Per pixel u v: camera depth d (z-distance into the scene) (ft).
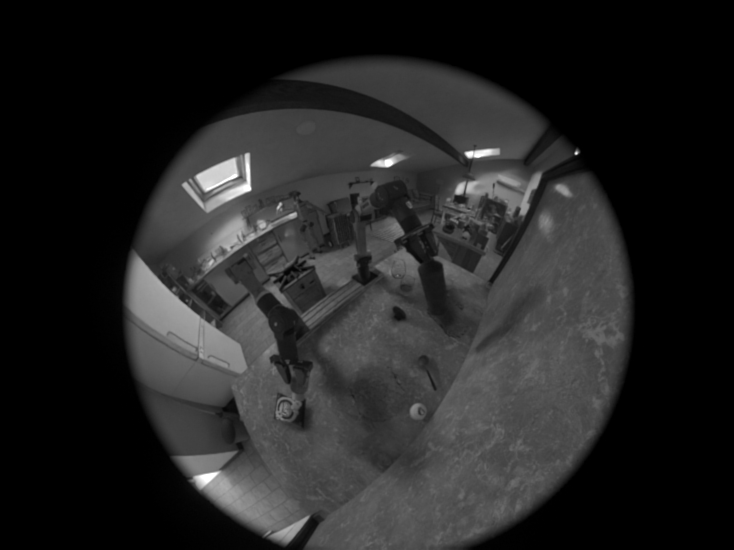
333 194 8.511
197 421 1.282
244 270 0.930
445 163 9.589
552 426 0.178
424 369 1.828
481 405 0.764
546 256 0.749
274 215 6.322
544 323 0.565
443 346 2.024
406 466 0.851
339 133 2.955
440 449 0.739
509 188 7.915
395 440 1.271
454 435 0.757
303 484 0.805
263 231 5.503
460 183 11.291
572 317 0.325
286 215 6.918
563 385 0.237
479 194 10.794
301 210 5.686
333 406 1.539
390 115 2.094
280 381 1.691
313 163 4.739
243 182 3.371
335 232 7.683
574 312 0.317
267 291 0.998
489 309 2.086
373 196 1.066
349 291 2.601
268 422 1.284
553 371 0.334
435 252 1.164
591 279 0.214
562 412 0.173
